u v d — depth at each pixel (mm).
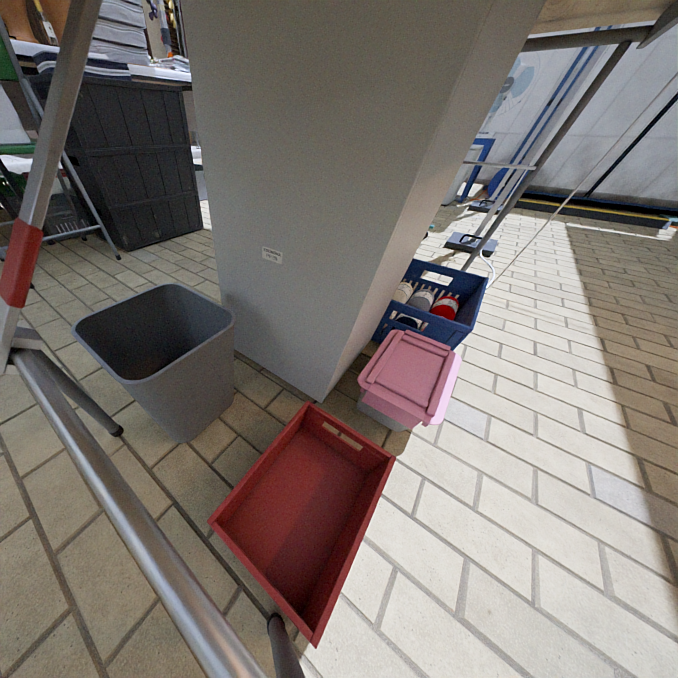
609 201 2129
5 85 1637
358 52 223
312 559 392
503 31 228
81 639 339
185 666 323
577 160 1985
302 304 453
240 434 569
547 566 403
